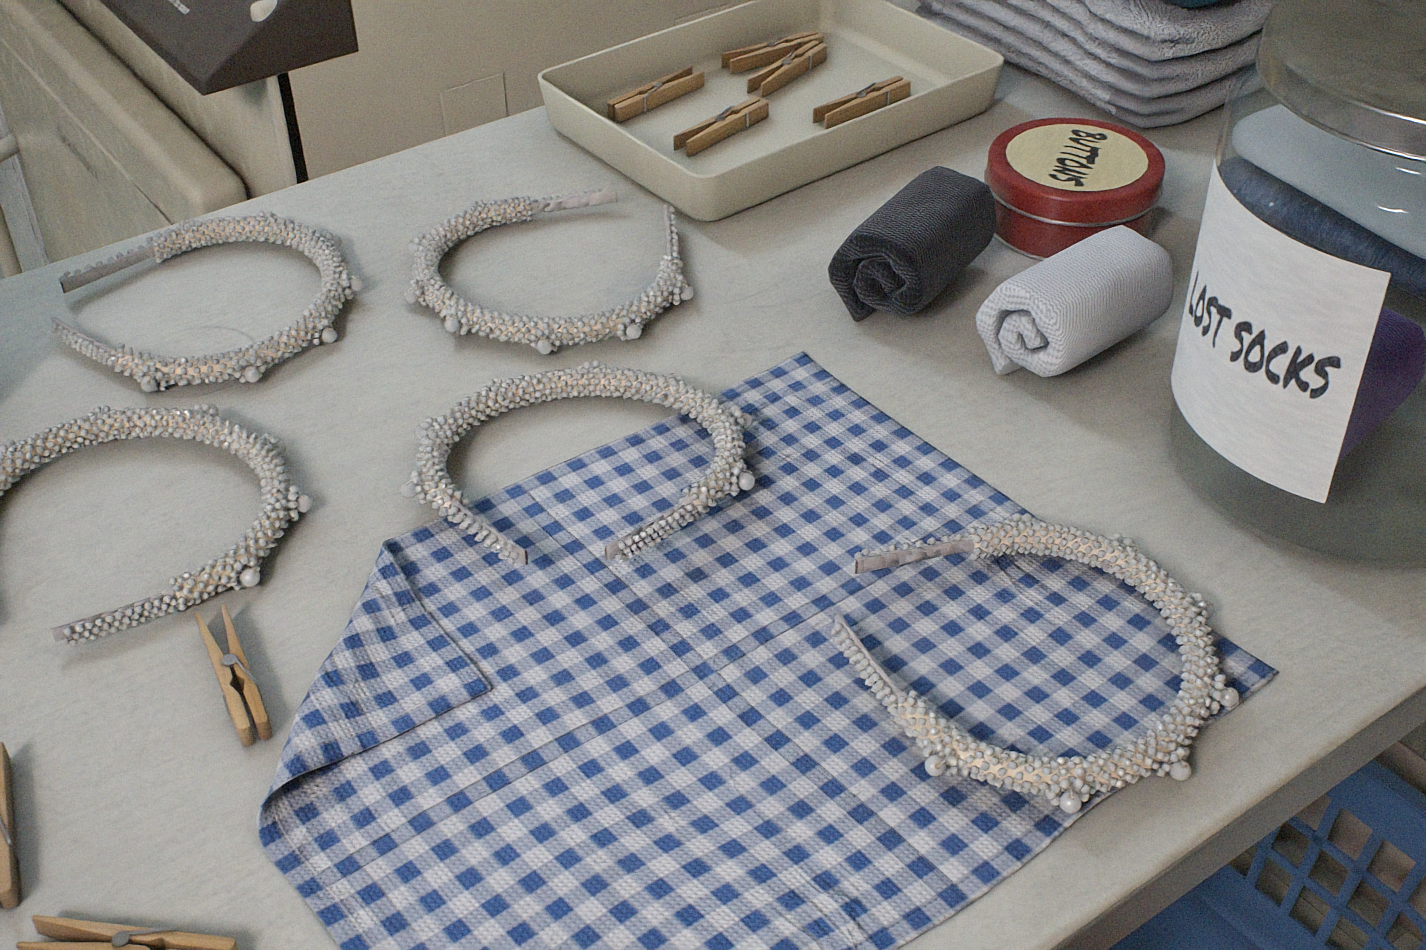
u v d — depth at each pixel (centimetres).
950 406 78.9
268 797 59.6
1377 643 66.2
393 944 55.6
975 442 76.7
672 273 85.7
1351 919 148.7
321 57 105.9
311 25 104.3
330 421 78.6
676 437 77.1
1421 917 142.1
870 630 67.0
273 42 103.4
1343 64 61.6
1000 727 62.8
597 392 79.0
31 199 165.8
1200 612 66.6
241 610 68.5
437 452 73.6
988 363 81.6
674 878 57.6
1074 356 77.3
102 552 71.4
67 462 76.4
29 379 81.6
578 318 82.4
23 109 150.1
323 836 59.2
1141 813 59.6
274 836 59.0
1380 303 61.7
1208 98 100.4
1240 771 61.1
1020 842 58.6
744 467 72.5
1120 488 74.0
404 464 75.9
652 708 63.9
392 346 83.4
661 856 58.3
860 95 101.3
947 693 64.2
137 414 76.4
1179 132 100.3
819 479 74.6
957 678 64.8
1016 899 56.8
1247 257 65.2
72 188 145.6
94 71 129.5
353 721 62.9
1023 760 59.1
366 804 60.3
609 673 65.3
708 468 72.2
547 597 68.8
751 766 61.5
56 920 55.3
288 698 64.6
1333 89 60.0
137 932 54.7
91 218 143.8
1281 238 63.2
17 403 80.0
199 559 71.0
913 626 67.2
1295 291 63.7
